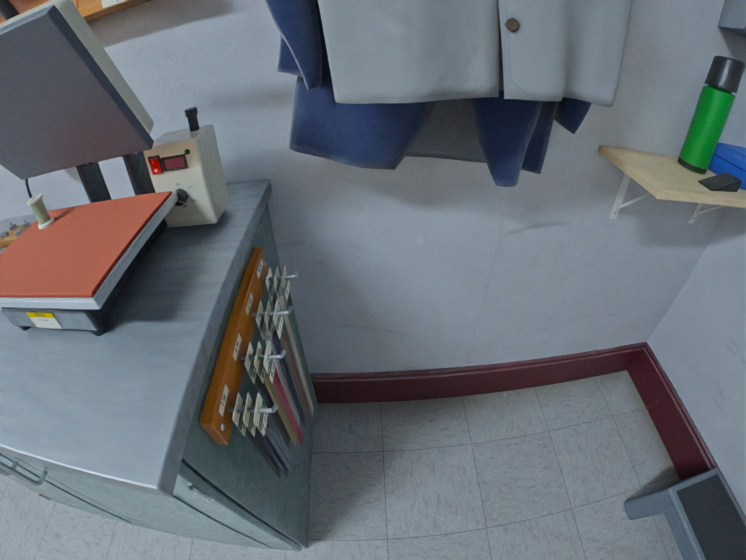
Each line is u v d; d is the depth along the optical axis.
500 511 0.876
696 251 0.830
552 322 1.006
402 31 0.299
